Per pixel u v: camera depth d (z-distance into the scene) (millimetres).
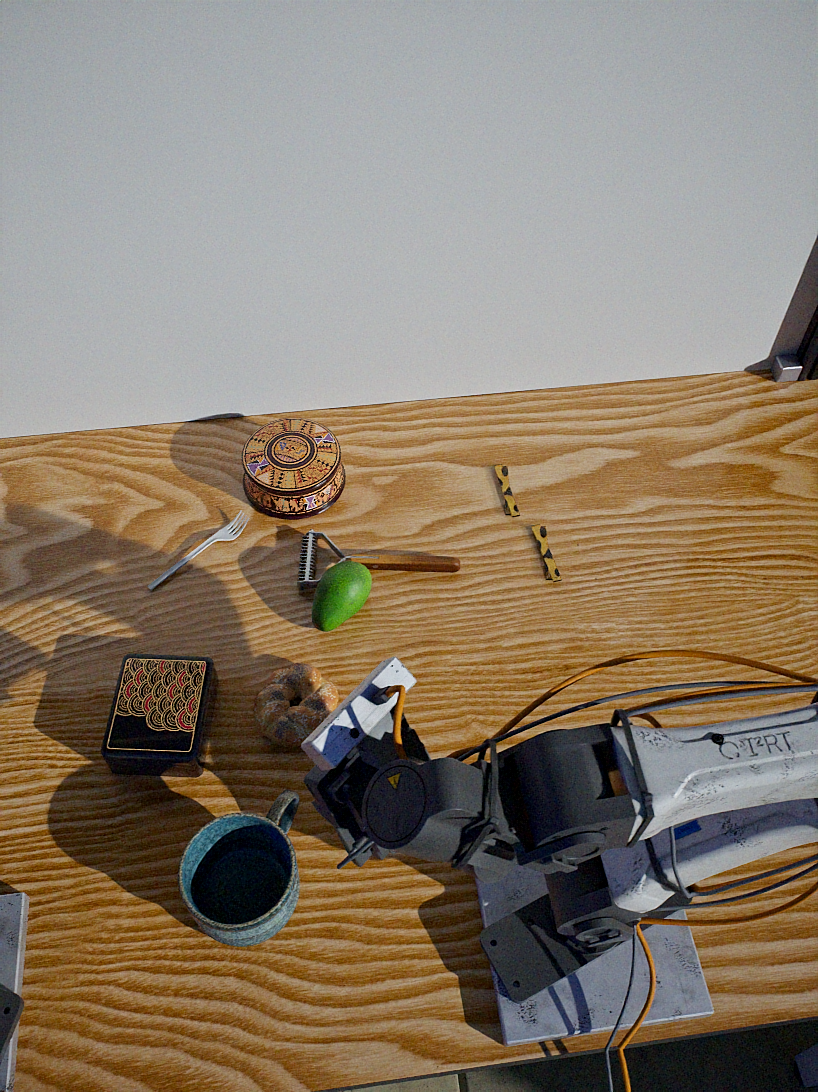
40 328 1180
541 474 1289
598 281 1237
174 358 1245
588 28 978
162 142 1014
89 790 1034
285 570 1197
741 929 960
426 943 949
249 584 1185
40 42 919
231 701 1095
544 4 953
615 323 1297
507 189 1113
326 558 1208
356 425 1335
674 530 1238
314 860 994
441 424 1338
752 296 1291
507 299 1240
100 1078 880
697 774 651
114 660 1124
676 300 1279
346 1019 910
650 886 793
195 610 1163
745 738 662
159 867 989
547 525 1241
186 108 988
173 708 1039
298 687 1080
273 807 949
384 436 1324
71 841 1003
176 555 1209
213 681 1079
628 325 1303
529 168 1095
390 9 938
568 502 1262
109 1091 874
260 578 1190
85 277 1131
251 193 1074
